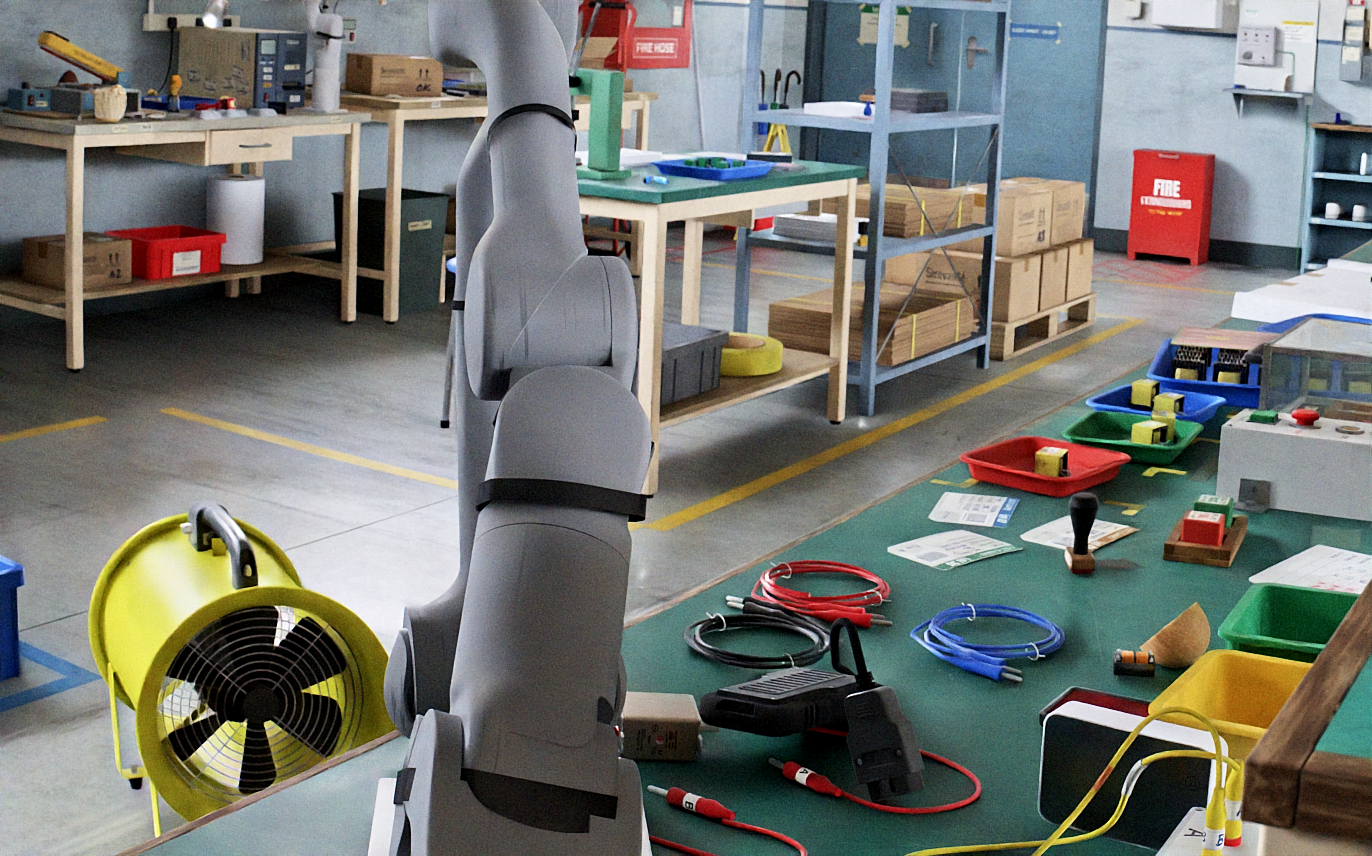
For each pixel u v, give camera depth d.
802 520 4.202
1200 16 9.312
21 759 2.362
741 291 5.505
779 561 1.497
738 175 4.647
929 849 0.957
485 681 0.634
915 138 10.226
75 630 2.924
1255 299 2.953
